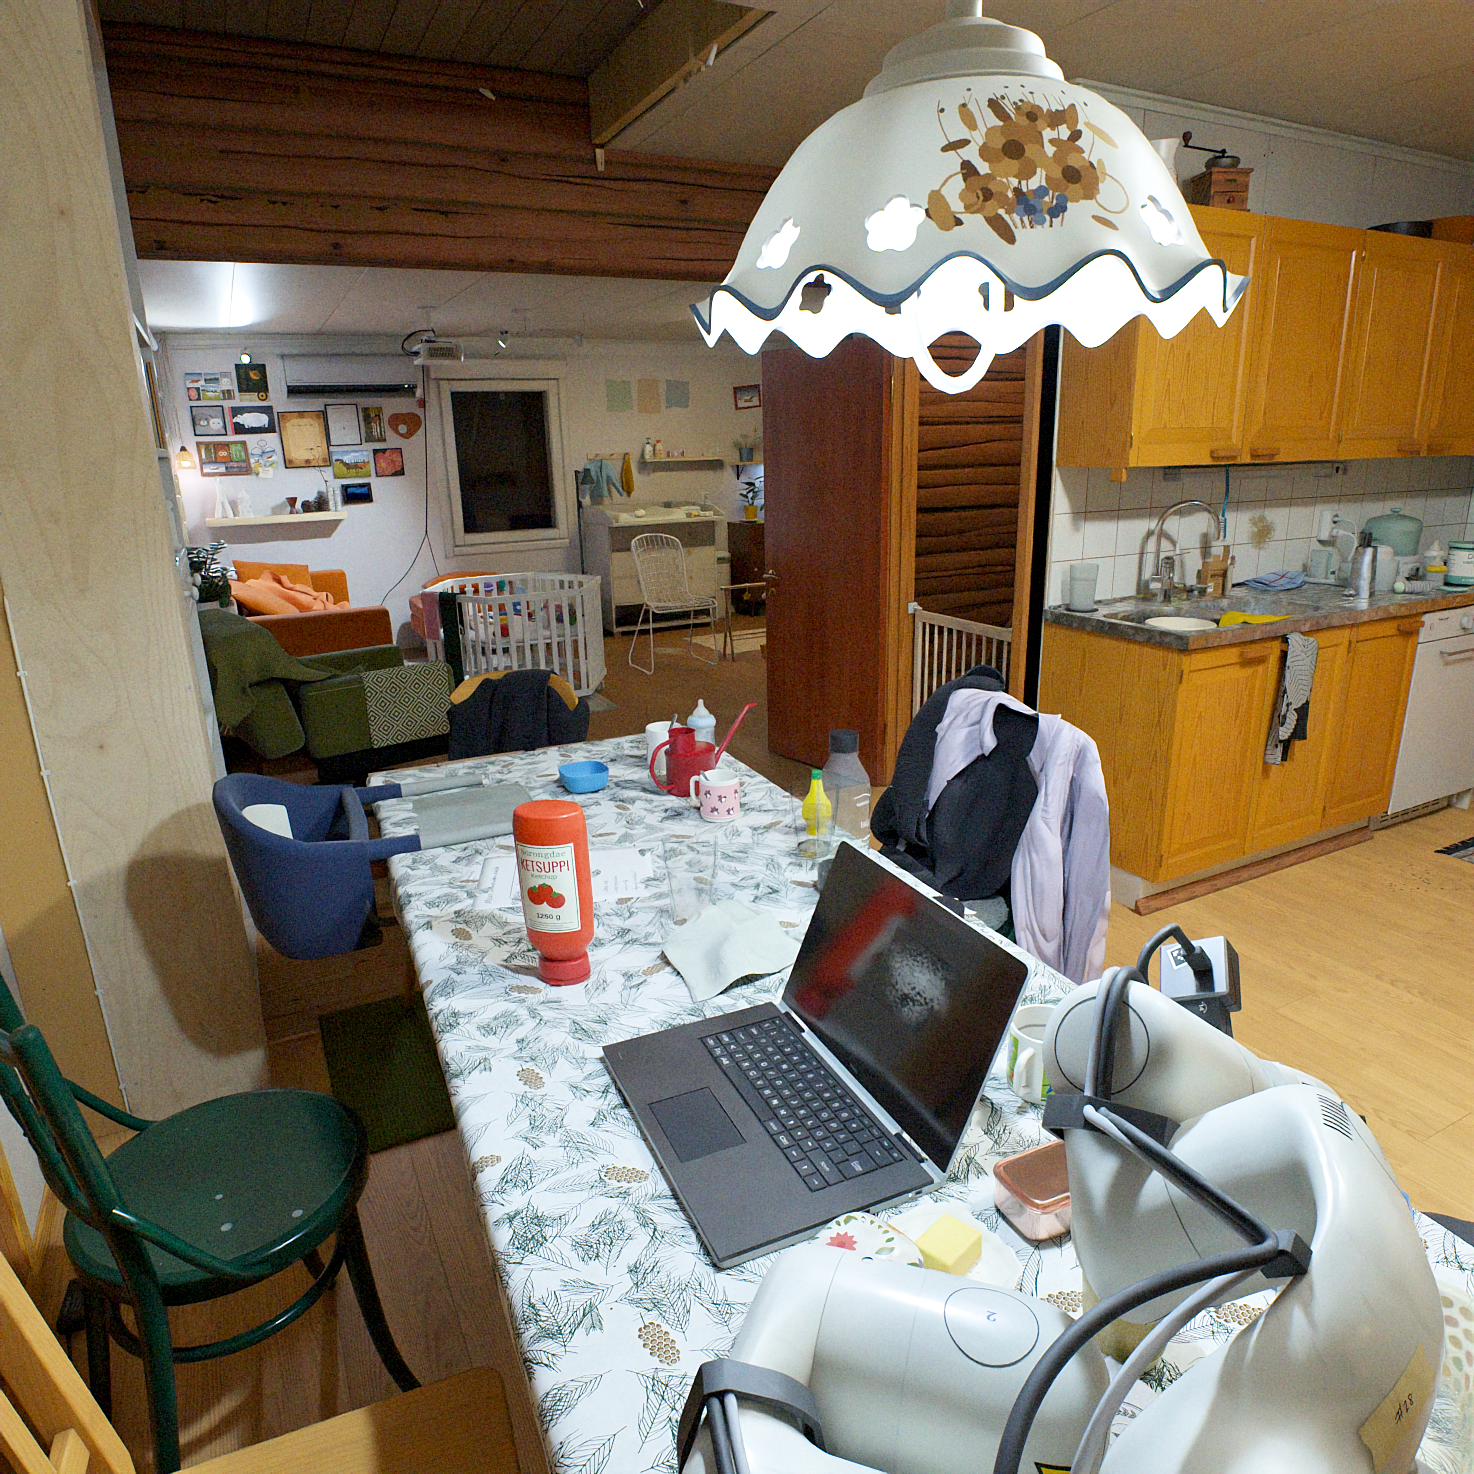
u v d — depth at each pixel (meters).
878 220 0.848
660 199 3.511
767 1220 0.902
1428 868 3.343
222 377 6.599
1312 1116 0.402
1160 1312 0.431
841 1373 0.440
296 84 2.931
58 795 1.977
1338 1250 0.342
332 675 3.927
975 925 1.465
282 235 3.017
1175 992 0.604
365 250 3.133
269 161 2.952
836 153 0.632
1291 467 3.553
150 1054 2.185
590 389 7.769
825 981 1.192
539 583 6.299
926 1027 1.024
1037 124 0.593
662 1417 0.733
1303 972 2.726
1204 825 3.051
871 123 0.625
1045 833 1.952
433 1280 1.788
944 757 2.225
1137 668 2.960
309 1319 1.708
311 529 7.108
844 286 0.883
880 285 0.590
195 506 6.736
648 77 2.887
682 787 2.039
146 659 1.990
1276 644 2.992
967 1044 0.968
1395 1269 0.342
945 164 0.590
